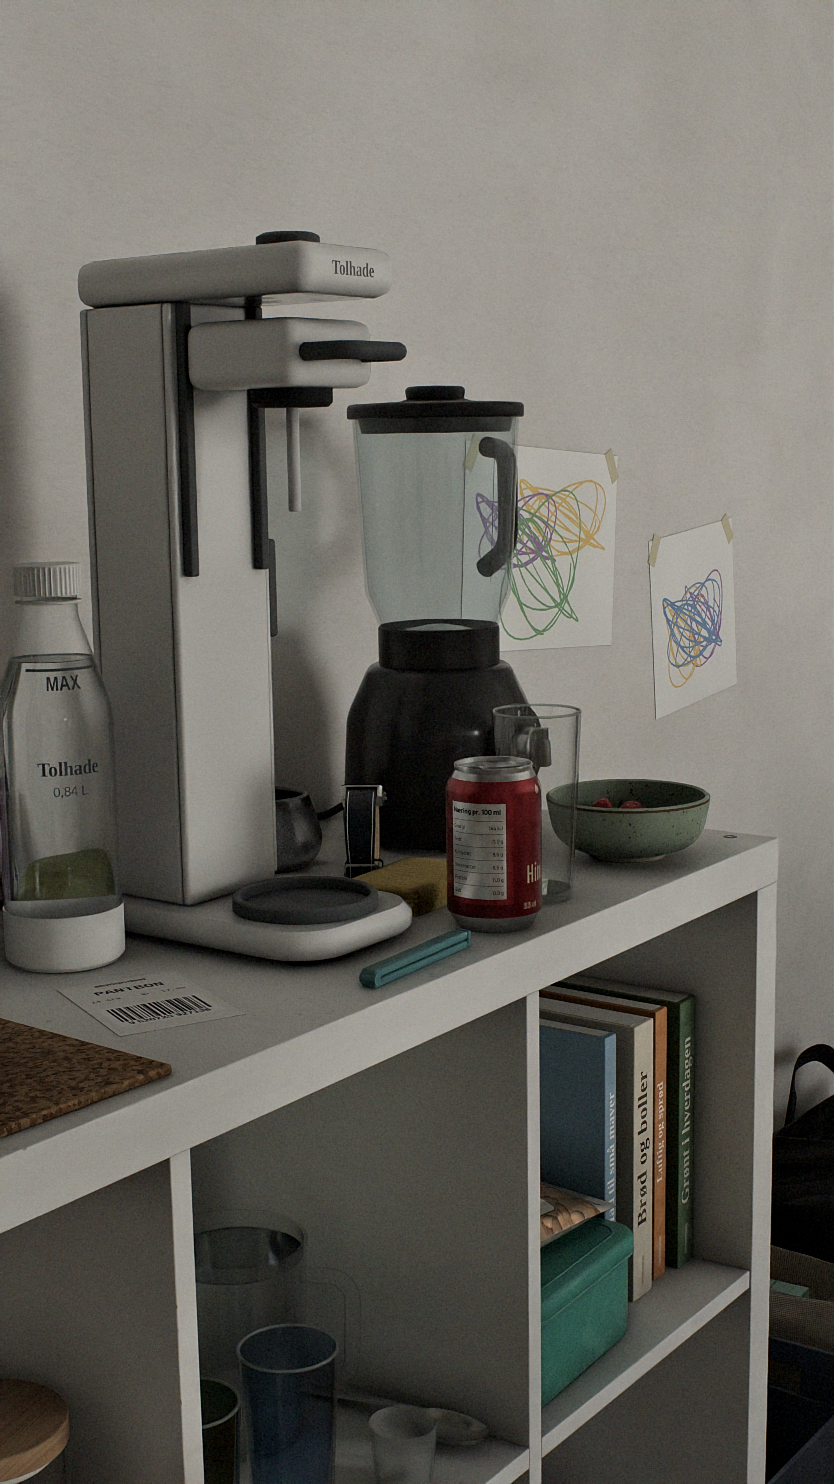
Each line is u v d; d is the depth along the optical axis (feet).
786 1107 8.559
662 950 5.345
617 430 6.851
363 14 5.484
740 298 7.555
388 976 3.888
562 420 6.542
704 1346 5.445
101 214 4.712
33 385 4.579
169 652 4.157
